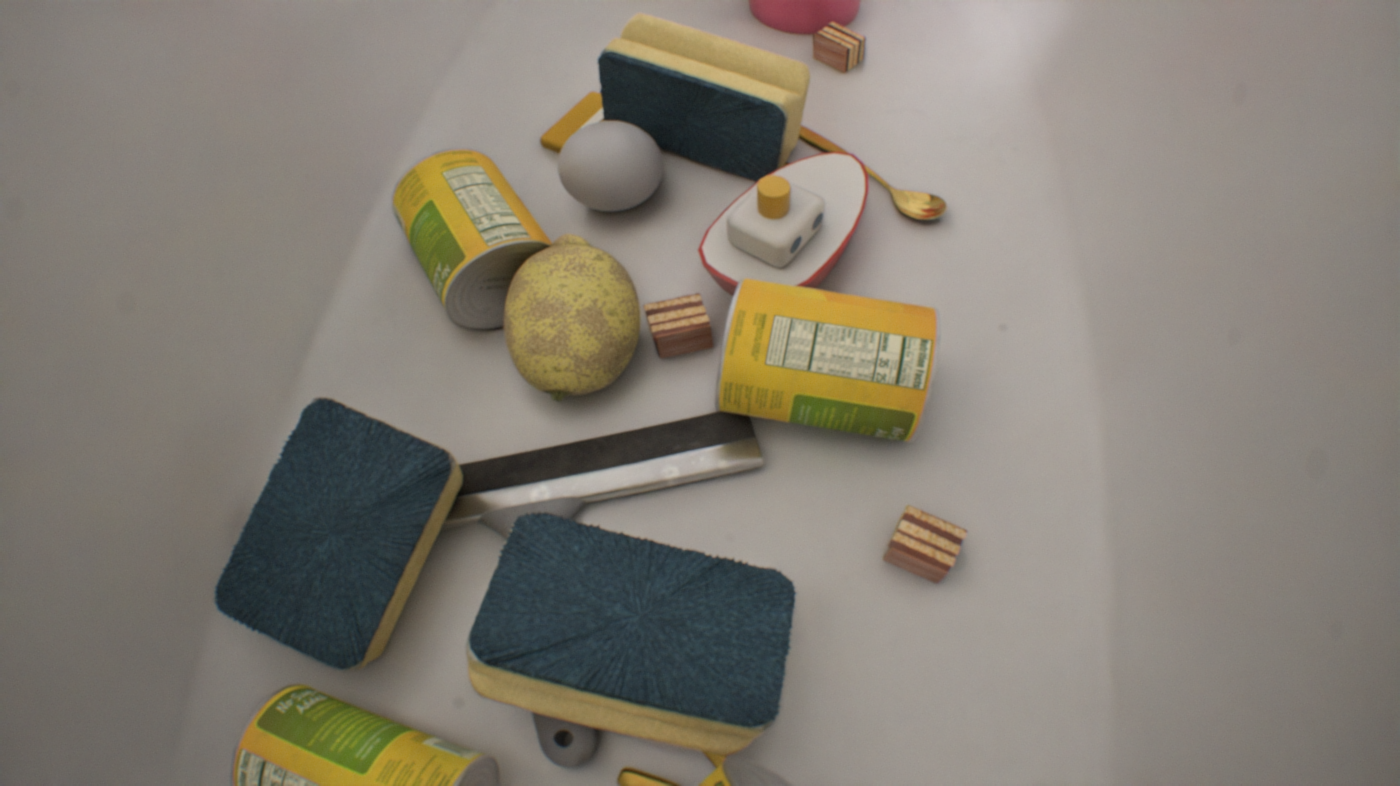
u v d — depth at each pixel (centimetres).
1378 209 21.8
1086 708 32.6
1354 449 22.1
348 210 52.8
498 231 44.7
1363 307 22.6
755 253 45.2
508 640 30.4
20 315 29.3
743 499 42.0
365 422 37.9
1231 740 24.1
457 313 46.5
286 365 46.6
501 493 42.2
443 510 40.8
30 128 28.9
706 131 52.1
